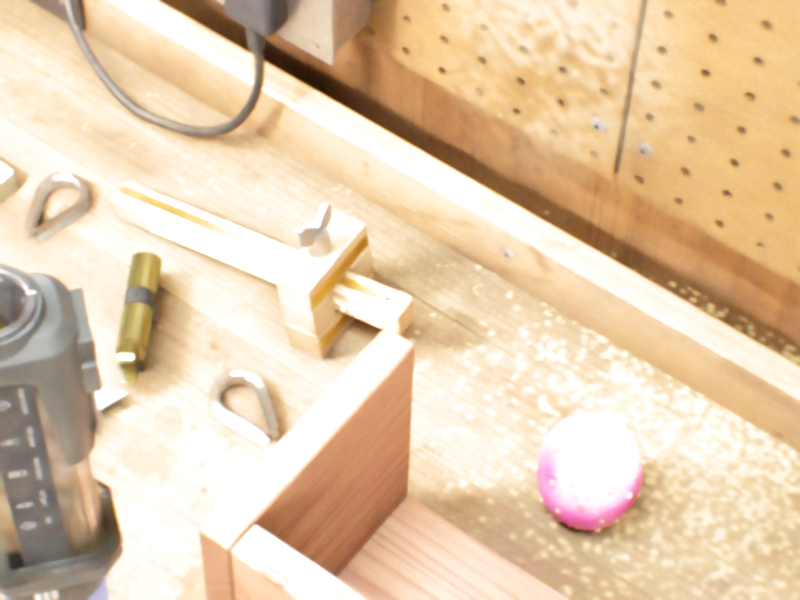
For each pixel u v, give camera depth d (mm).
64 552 880
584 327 1183
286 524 960
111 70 1294
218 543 917
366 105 1282
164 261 1206
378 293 1138
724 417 1149
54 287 769
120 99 1269
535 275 1180
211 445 1132
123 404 1146
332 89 1293
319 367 1163
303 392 1153
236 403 1148
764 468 1129
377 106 1275
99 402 1134
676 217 1165
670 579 1088
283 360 1166
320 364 1165
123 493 1113
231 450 1130
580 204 1213
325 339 1155
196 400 1149
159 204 1202
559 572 1089
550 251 1159
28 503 842
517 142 1210
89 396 804
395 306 1131
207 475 1120
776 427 1134
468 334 1179
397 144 1203
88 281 1196
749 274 1158
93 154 1253
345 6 1134
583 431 1060
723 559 1096
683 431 1143
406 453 1055
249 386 1150
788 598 1082
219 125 1268
